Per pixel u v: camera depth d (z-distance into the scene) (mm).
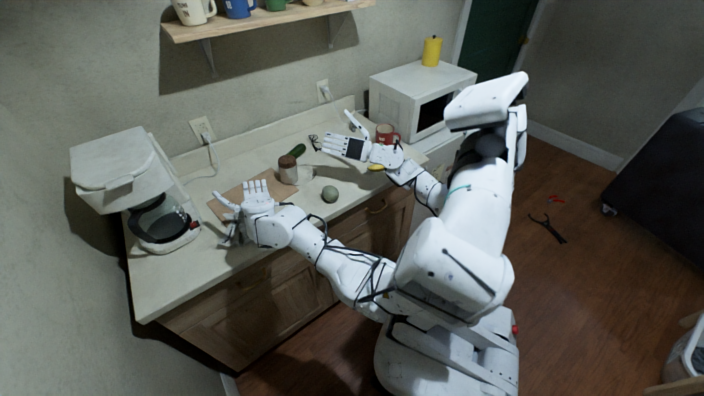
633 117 2177
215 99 1090
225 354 1151
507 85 404
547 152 2663
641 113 2129
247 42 1042
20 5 689
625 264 1785
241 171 1166
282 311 1237
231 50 1026
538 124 2782
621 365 1384
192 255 870
